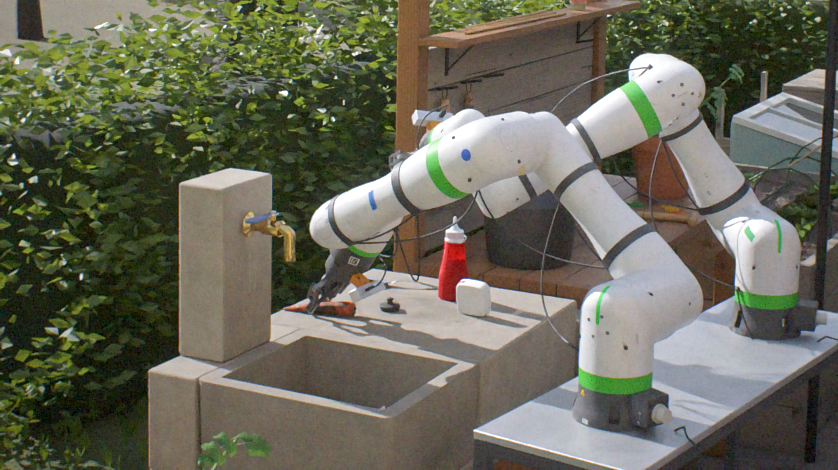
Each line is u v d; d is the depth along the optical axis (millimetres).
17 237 5051
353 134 6486
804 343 3379
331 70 6215
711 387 3086
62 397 5057
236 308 3215
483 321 3520
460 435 3190
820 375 5208
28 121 4805
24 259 5048
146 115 5354
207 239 3170
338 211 3229
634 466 2679
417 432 3012
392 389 3309
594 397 2856
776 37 9965
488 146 2978
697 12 10263
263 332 3314
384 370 3314
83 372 4788
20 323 5085
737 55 10163
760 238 3386
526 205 4167
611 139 3309
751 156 6632
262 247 3284
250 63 5885
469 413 3219
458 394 3162
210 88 5686
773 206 6035
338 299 3664
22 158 4608
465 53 4105
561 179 3105
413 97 3964
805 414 5059
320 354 3381
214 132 5601
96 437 5110
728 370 3190
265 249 3295
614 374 2836
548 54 4739
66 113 4854
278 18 6568
